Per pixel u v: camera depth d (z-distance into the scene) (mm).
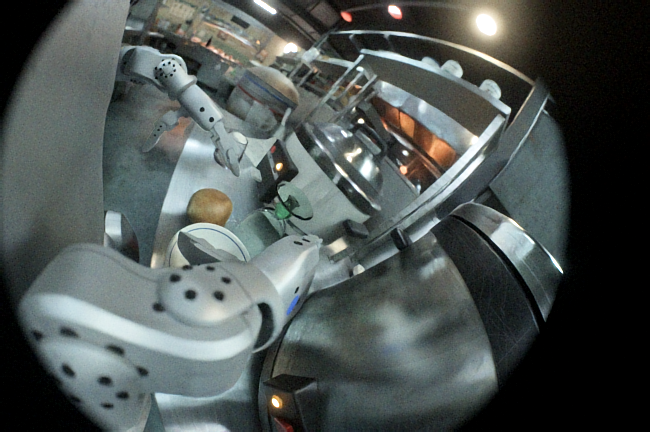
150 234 824
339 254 484
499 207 247
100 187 102
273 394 95
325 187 311
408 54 1836
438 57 1243
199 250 120
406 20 1096
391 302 121
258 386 149
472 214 99
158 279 52
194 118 206
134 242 312
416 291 106
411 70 385
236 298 56
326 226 356
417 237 459
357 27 1926
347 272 512
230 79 1169
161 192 1049
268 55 4838
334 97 1074
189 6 2518
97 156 75
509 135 297
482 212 84
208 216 249
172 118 196
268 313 81
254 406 119
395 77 529
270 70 834
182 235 144
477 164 276
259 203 453
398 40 1699
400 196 551
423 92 432
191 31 3330
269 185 360
